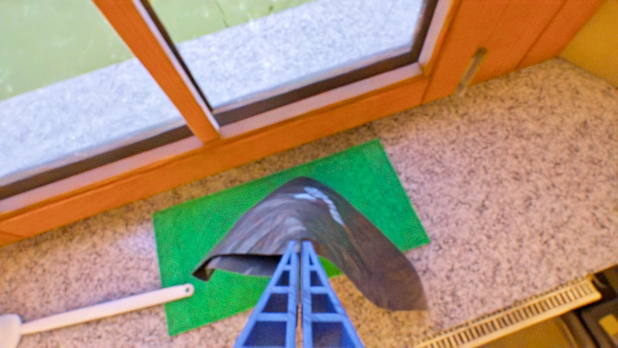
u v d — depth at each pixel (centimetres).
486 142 51.5
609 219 45.1
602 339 92.6
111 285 47.5
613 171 47.8
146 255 48.9
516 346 114.8
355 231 38.3
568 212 46.0
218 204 50.7
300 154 53.5
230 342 43.0
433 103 55.2
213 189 52.3
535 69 56.2
